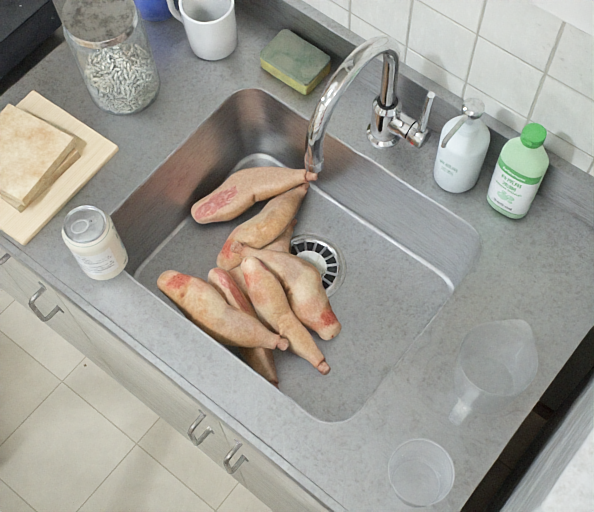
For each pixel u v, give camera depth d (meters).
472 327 1.223
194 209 1.462
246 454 1.431
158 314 1.244
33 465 1.966
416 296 1.423
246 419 1.178
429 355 1.207
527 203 1.246
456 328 1.223
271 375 1.329
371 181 1.380
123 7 1.255
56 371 2.054
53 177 1.314
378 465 1.148
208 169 1.465
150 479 1.945
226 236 1.477
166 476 1.946
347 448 1.158
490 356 1.205
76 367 2.056
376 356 1.383
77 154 1.329
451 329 1.222
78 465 1.963
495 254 1.268
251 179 1.472
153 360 1.216
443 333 1.220
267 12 1.419
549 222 1.286
